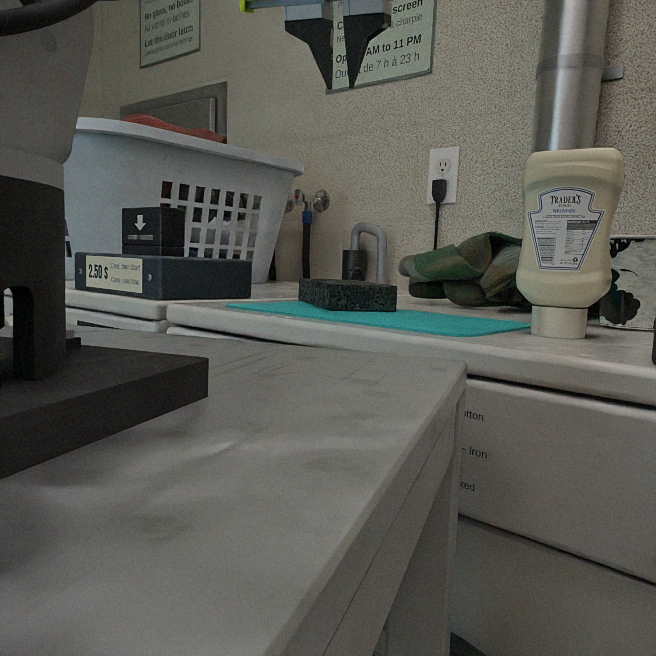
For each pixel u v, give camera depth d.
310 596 0.100
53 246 0.189
